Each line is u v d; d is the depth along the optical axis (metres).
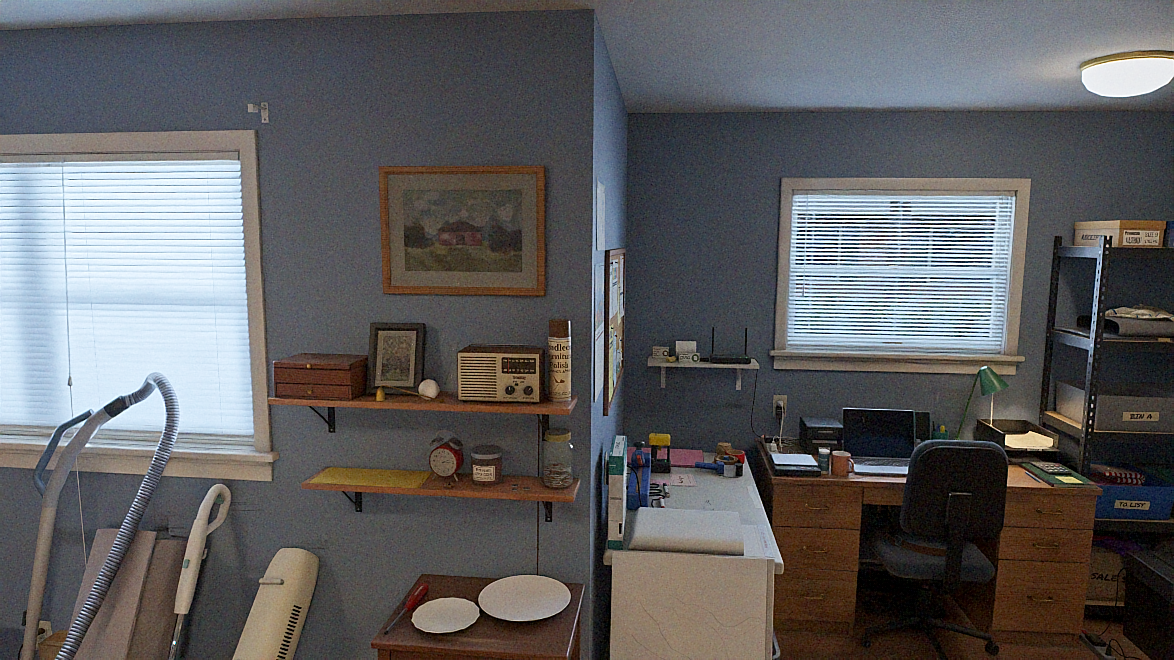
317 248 2.180
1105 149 3.434
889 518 3.768
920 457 2.787
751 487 3.008
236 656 2.019
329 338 2.212
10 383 2.377
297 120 2.137
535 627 1.949
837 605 3.179
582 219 2.083
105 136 2.191
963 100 3.220
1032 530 3.047
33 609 2.146
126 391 2.323
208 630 2.387
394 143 2.115
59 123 2.221
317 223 2.170
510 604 2.055
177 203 2.222
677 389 3.804
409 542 2.268
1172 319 3.192
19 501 2.406
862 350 3.718
